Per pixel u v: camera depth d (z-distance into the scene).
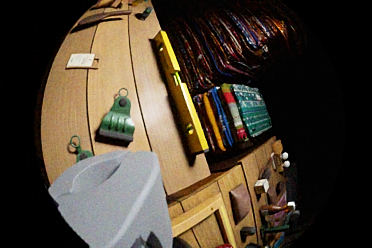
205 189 0.449
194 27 1.074
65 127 0.217
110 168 0.092
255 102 1.054
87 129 0.255
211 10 0.904
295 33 0.554
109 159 0.092
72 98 0.242
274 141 1.049
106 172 0.089
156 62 0.442
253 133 0.892
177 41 1.289
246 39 0.778
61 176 0.054
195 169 0.402
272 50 0.834
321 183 3.694
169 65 0.420
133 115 0.339
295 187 1.730
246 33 0.755
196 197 0.418
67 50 0.231
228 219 0.436
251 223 0.542
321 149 5.015
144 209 0.053
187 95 0.401
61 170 0.181
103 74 0.312
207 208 0.367
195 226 0.375
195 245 0.343
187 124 0.416
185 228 0.304
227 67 0.960
